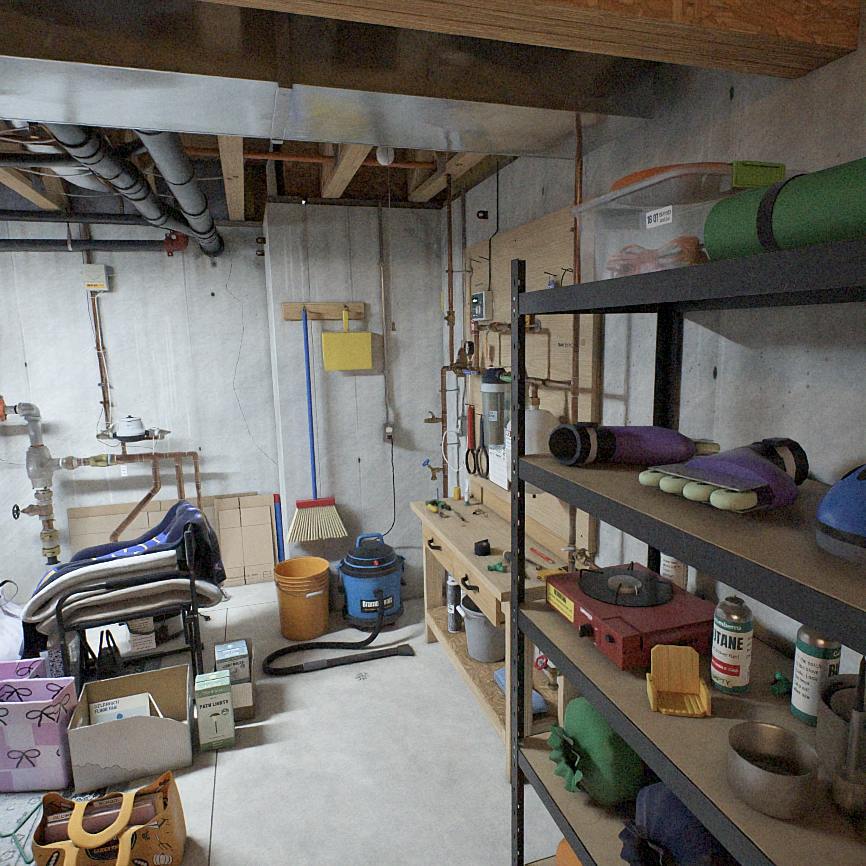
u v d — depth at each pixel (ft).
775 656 4.252
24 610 7.751
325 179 10.233
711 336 4.810
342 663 9.649
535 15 3.073
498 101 4.505
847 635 2.200
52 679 7.361
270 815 6.664
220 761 7.531
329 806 6.772
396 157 10.905
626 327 5.877
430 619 9.953
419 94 4.325
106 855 5.874
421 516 9.422
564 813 4.551
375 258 10.810
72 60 3.678
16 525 11.919
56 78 3.872
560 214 6.687
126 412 12.204
